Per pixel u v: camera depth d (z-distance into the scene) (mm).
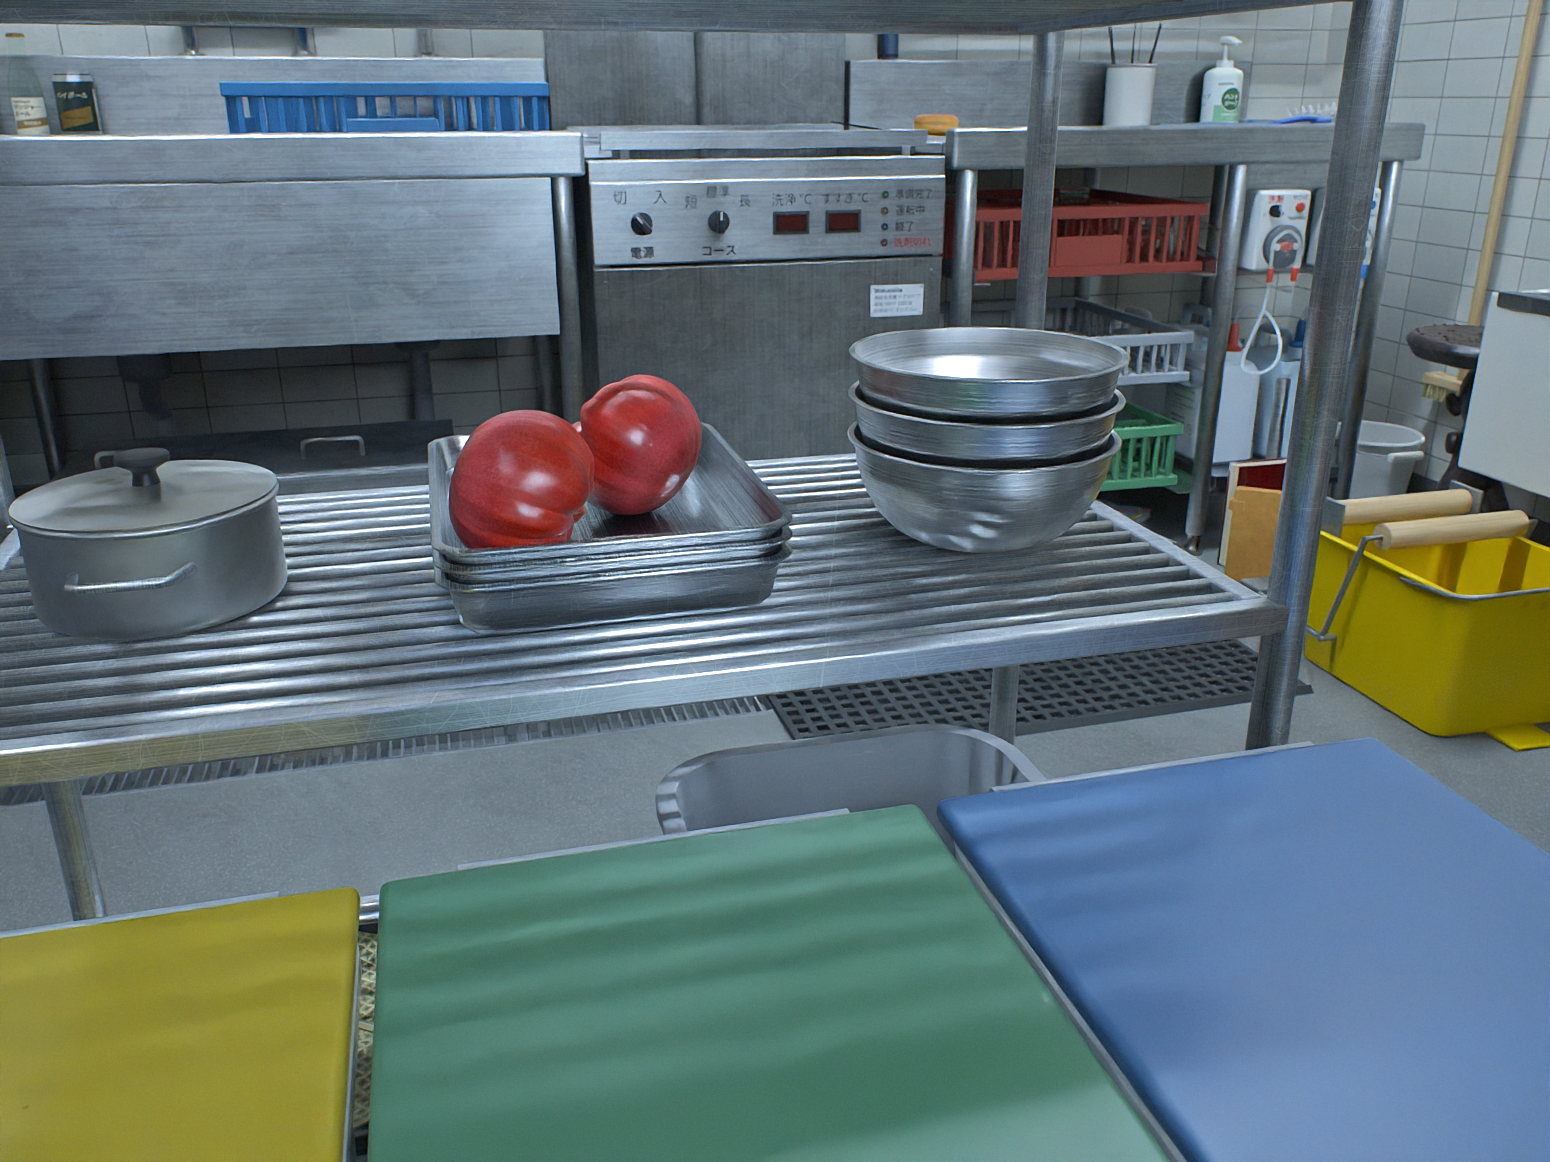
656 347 2212
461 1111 520
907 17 1052
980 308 2933
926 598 886
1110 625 834
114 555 788
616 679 757
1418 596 1885
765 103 2693
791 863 687
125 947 621
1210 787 762
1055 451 894
